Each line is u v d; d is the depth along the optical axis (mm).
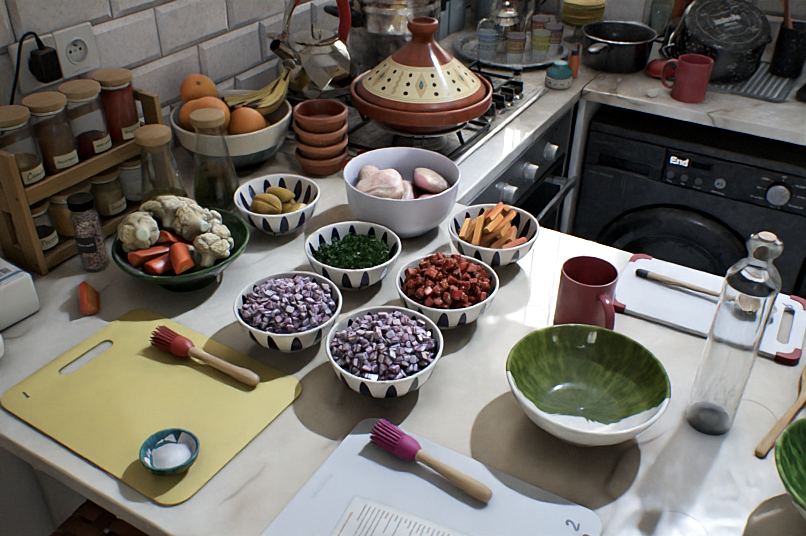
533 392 976
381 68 1568
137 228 1131
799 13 2171
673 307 1171
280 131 1517
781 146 1929
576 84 1988
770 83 1991
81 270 1251
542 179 1895
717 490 891
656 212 2050
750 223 1965
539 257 1300
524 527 836
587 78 2026
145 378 1031
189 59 1601
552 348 1016
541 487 892
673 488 893
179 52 1579
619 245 2138
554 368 1011
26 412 976
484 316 1162
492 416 987
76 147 1248
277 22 1811
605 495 883
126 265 1166
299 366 1062
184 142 1496
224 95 1643
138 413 977
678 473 912
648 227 2062
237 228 1255
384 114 1506
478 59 1971
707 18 1949
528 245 1216
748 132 1808
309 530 829
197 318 1149
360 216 1304
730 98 1920
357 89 1591
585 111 2021
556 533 830
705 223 1993
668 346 1108
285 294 1061
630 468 917
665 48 2002
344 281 1161
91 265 1244
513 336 1123
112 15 1412
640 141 2013
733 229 1997
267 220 1285
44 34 1295
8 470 1549
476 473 898
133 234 1134
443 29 2275
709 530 845
